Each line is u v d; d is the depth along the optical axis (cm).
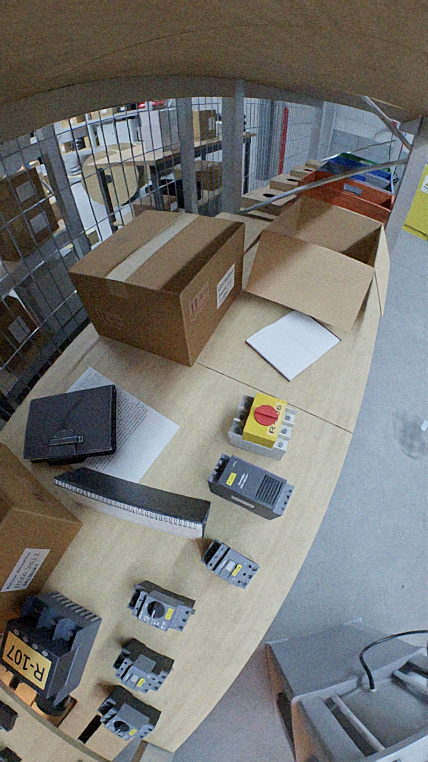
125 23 6.1
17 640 23.3
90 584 40.6
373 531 106.5
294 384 61.6
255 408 48.6
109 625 36.8
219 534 46.2
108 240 56.5
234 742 55.3
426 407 137.5
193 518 40.1
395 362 153.7
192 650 35.1
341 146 234.9
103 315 60.5
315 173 105.7
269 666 77.8
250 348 66.7
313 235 87.0
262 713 64.8
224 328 70.1
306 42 11.0
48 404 56.3
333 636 76.6
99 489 42.8
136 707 25.7
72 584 40.3
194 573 42.6
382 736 18.6
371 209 85.8
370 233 74.2
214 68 31.8
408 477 118.0
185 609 34.3
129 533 46.1
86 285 52.9
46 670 21.5
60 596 37.7
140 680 25.3
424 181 193.1
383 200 99.7
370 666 46.3
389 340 162.8
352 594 92.8
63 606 34.4
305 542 44.9
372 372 149.8
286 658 67.2
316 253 58.6
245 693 71.4
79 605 37.5
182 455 53.8
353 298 59.5
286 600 94.1
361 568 98.5
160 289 45.8
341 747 18.5
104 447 51.4
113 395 60.0
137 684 24.9
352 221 74.4
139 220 61.3
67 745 16.2
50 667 22.0
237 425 51.5
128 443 55.0
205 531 46.5
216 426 56.8
